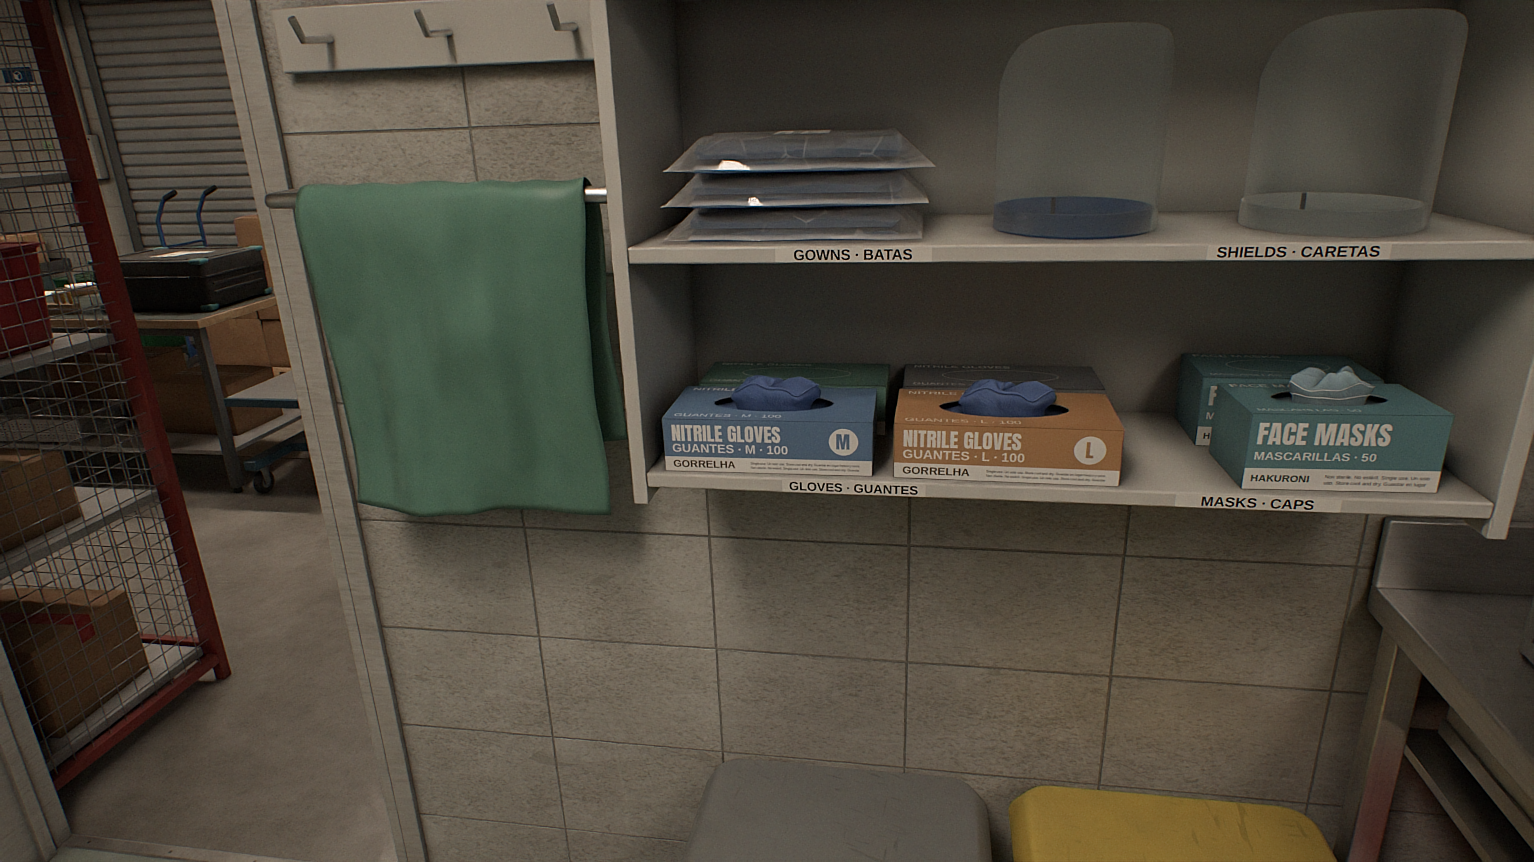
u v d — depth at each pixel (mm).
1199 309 1130
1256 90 1039
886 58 1093
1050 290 1152
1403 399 942
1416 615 1140
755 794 1323
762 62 1118
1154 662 1314
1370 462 919
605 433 1258
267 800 2187
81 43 6073
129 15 5976
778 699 1445
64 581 3282
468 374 1190
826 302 1206
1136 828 1239
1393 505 912
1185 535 1242
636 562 1404
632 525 1383
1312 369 948
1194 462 1018
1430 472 914
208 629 2613
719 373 1188
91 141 6312
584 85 1174
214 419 3900
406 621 1518
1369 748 1230
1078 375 1127
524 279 1139
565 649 1482
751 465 1027
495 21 1146
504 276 1145
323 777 2257
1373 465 920
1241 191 1077
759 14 1101
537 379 1191
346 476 1426
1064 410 1035
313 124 1254
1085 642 1321
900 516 1303
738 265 1209
